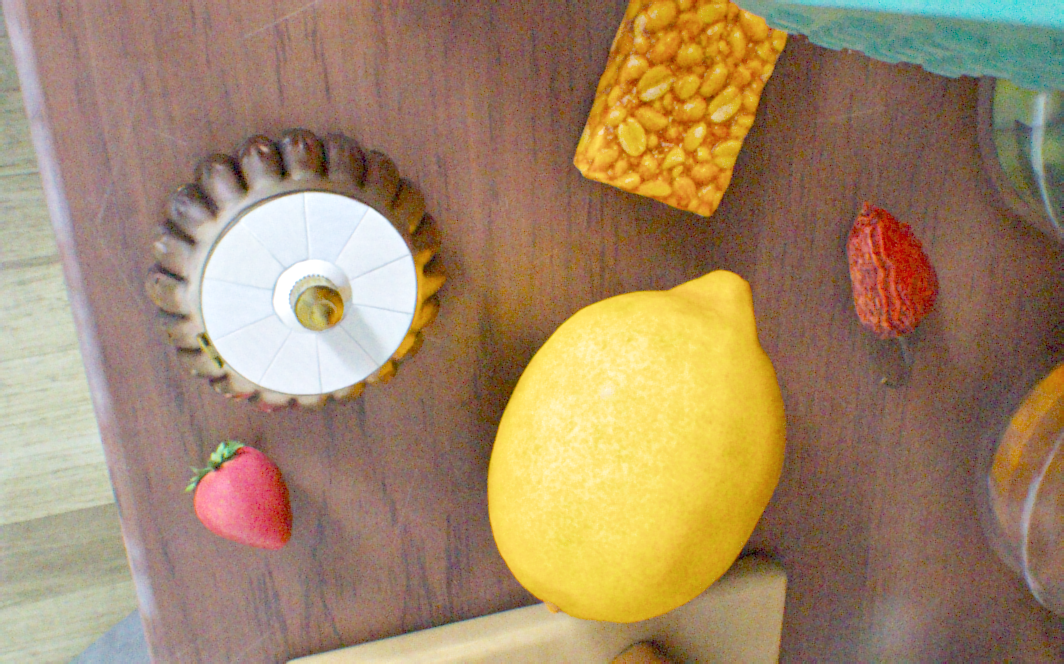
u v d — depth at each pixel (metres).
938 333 0.348
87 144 0.233
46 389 1.091
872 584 0.381
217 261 0.219
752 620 0.341
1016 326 0.361
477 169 0.268
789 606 0.368
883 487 0.365
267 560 0.286
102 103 0.231
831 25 0.068
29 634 1.180
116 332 0.249
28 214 1.026
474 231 0.274
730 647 0.342
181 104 0.237
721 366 0.246
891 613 0.390
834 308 0.328
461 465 0.298
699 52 0.263
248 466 0.256
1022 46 0.053
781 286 0.317
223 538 0.279
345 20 0.243
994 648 0.421
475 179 0.269
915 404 0.356
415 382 0.283
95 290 0.244
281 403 0.241
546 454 0.246
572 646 0.316
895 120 0.311
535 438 0.249
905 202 0.324
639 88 0.261
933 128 0.317
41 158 0.231
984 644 0.418
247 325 0.227
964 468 0.377
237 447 0.258
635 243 0.293
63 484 1.133
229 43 0.236
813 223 0.313
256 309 0.226
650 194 0.274
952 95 0.316
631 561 0.243
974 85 0.317
